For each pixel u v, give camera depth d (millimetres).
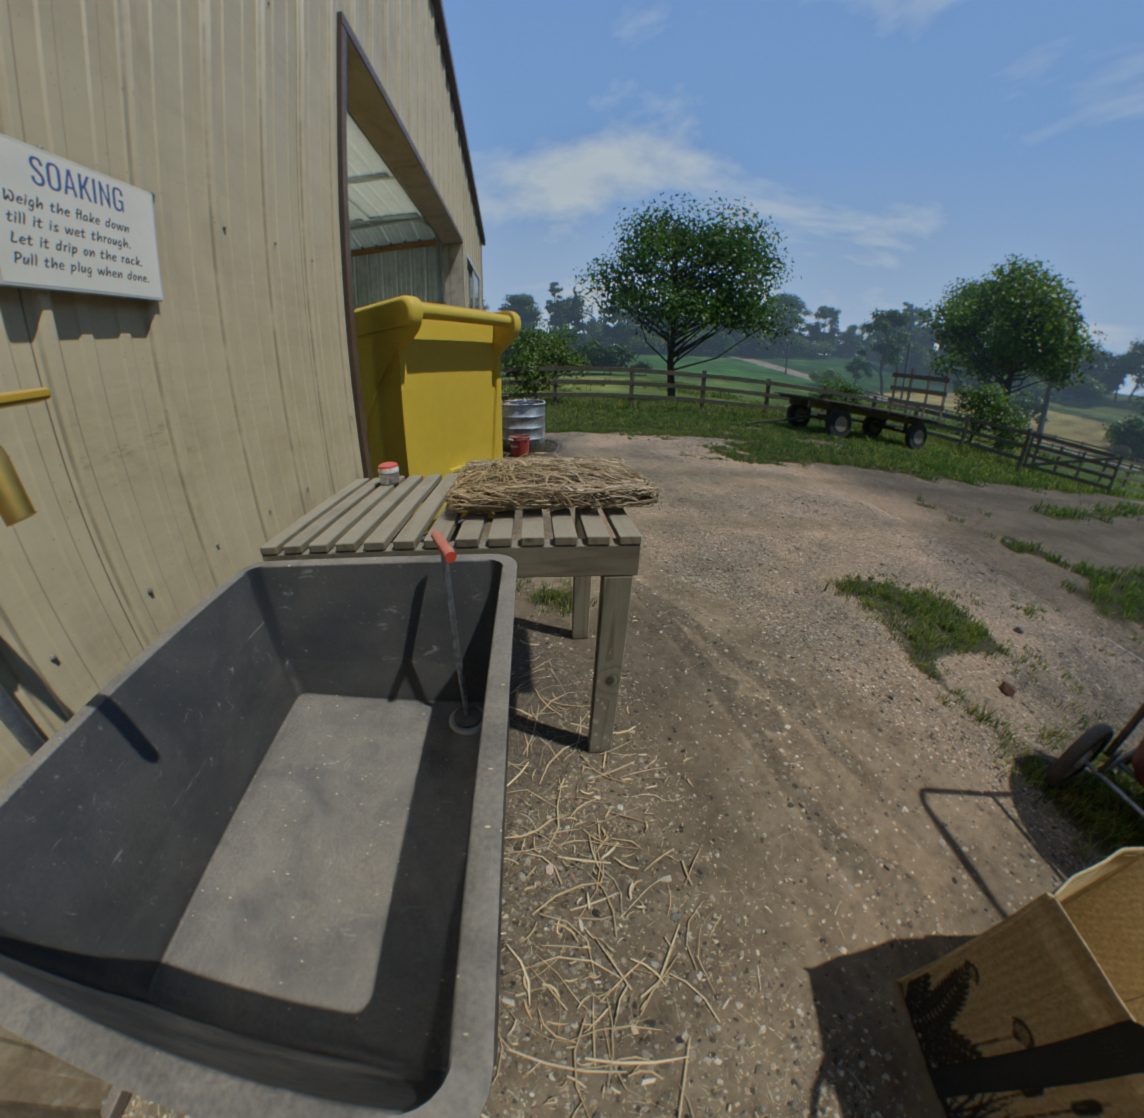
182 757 477
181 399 636
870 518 2908
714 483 3679
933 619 1473
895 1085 312
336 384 1337
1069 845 544
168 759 450
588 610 1459
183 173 487
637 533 771
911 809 767
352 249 4831
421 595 743
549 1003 521
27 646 347
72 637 422
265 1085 117
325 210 1050
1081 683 1011
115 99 301
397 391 1710
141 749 406
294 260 947
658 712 1174
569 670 1361
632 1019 490
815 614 1624
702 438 6567
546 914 672
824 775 911
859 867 672
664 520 2697
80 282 349
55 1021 105
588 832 839
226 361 750
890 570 2018
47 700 360
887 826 743
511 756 1035
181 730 486
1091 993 174
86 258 346
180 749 476
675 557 2165
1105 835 524
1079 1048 161
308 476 1193
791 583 1888
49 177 253
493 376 2209
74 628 427
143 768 402
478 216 4351
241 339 793
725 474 4058
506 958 593
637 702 1217
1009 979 271
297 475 1116
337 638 779
